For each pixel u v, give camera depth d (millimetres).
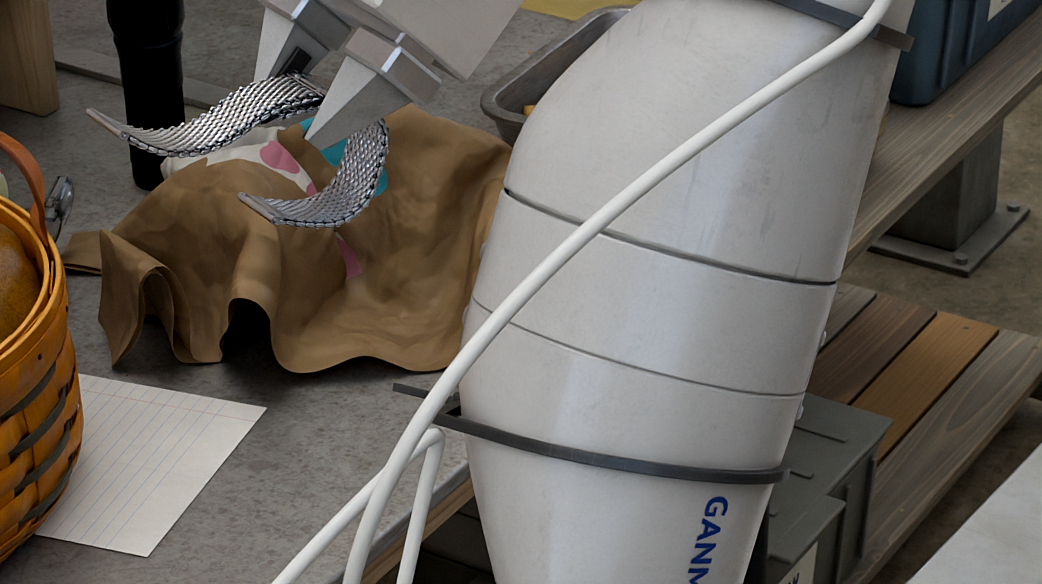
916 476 2440
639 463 643
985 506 1412
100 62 1546
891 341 2654
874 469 2248
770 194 638
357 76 912
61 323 1107
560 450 645
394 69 903
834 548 2241
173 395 1227
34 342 1078
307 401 1222
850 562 2294
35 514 1104
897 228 2973
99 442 1193
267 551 1118
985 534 1390
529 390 651
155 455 1183
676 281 637
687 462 648
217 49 1572
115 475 1169
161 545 1123
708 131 597
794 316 653
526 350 651
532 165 658
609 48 658
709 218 636
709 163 634
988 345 2659
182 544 1123
